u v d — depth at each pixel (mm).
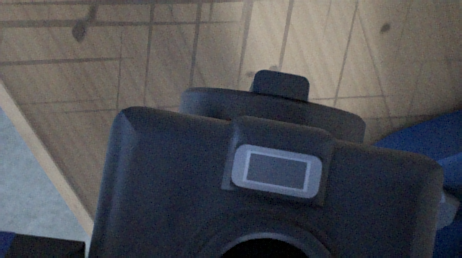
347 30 265
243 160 141
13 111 253
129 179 142
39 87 248
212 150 143
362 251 142
